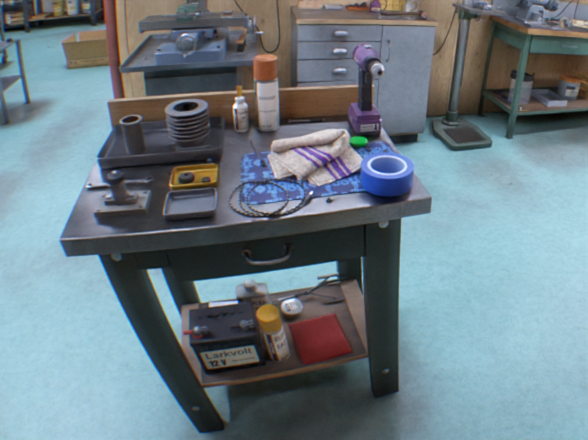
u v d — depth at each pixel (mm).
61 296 1028
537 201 2555
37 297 953
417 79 2771
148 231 588
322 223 784
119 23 1938
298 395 1110
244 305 1007
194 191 712
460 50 3109
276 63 996
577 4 3709
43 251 1162
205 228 649
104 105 2552
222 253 733
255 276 1549
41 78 2692
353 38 2428
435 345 1450
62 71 2952
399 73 2684
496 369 1390
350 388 1193
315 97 1151
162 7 2077
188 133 847
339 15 2440
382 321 1049
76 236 502
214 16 1926
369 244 926
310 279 1624
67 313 980
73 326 949
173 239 618
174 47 1688
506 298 1754
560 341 1558
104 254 542
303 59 2311
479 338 1520
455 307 1656
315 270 1681
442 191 2487
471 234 2148
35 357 742
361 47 1088
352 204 823
